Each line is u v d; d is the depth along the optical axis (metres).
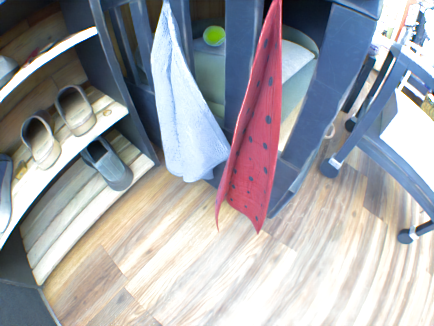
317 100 0.151
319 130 0.174
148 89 0.371
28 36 0.174
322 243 0.412
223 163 0.375
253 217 0.234
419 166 0.266
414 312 0.183
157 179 0.537
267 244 0.423
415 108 0.297
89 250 0.396
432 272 0.244
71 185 0.481
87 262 0.374
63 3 0.174
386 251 0.363
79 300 0.300
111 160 0.399
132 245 0.417
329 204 0.478
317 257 0.391
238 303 0.338
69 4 0.167
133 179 0.497
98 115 0.342
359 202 0.474
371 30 0.069
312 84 0.143
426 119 0.273
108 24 0.358
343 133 0.658
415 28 0.852
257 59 0.104
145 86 0.380
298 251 0.406
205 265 0.395
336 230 0.429
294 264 0.387
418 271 0.278
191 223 0.459
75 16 0.192
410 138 0.263
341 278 0.346
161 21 0.135
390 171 0.321
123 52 0.309
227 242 0.429
